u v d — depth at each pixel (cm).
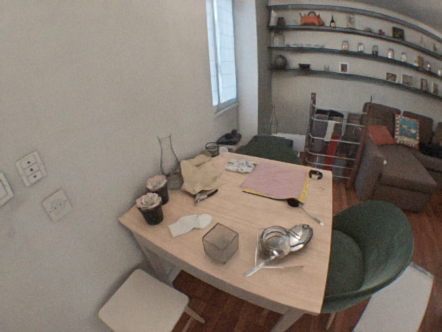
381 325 55.0
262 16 200.7
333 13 188.9
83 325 46.8
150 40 66.5
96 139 55.6
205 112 119.1
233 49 191.1
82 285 51.1
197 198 74.1
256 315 86.5
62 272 43.9
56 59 36.0
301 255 48.9
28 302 26.5
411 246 39.4
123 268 71.9
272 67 272.9
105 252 62.7
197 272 53.6
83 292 51.0
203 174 90.2
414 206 123.4
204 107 116.9
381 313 62.8
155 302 61.0
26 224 33.7
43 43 30.1
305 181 82.3
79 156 50.5
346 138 165.4
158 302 61.1
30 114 33.2
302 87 266.4
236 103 238.2
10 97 26.0
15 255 27.9
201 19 93.6
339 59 219.4
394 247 49.0
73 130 47.2
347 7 159.8
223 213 68.7
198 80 105.1
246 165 95.8
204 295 100.8
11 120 27.9
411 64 147.6
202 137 121.2
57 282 41.1
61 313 38.7
